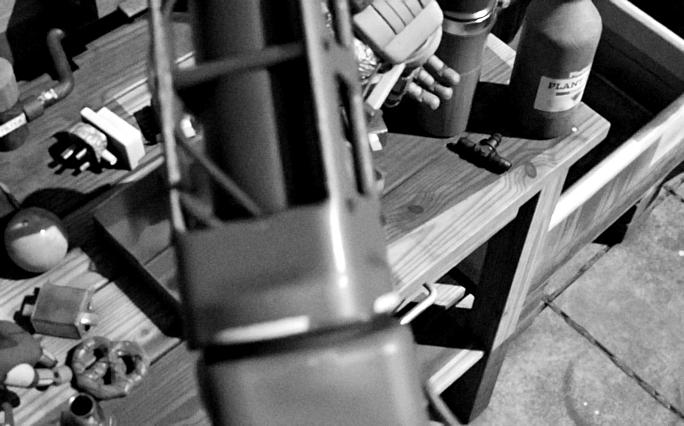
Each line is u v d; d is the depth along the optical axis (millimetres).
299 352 373
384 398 380
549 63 1112
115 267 1038
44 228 982
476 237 1132
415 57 846
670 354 2019
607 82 2098
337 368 374
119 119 1106
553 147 1209
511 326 1633
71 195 1090
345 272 381
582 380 1962
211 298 383
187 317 387
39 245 977
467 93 1145
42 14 1152
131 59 1229
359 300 382
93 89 1192
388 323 411
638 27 1951
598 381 1964
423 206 1133
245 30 412
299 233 382
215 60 414
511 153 1196
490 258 1479
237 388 367
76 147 1101
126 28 1263
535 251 1455
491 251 1466
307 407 371
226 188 396
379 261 414
